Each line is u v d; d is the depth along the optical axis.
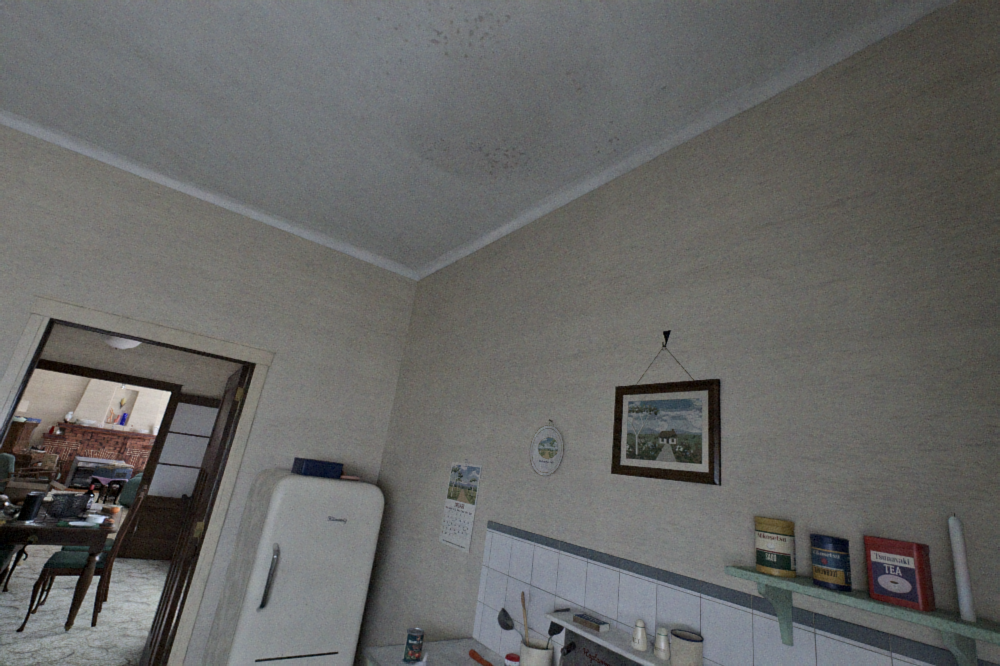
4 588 4.251
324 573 2.454
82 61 2.063
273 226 3.248
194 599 2.656
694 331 1.663
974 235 1.128
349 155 2.453
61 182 2.613
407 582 2.693
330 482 2.554
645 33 1.580
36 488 4.279
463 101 1.984
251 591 2.260
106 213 2.710
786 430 1.335
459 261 3.340
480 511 2.342
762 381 1.427
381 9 1.628
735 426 1.453
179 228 2.915
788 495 1.285
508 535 2.119
